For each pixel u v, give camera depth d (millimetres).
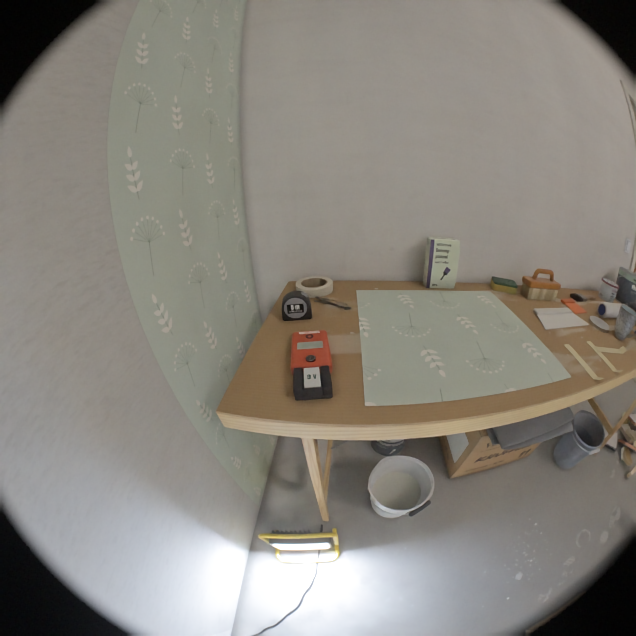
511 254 733
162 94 259
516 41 283
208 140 465
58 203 143
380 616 289
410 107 553
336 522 693
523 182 602
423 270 802
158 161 320
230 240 661
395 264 803
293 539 499
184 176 409
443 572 417
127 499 207
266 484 850
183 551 268
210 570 312
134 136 241
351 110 579
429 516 664
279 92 557
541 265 730
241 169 678
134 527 188
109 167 214
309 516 720
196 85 342
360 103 565
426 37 394
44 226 129
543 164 547
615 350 339
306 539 501
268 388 396
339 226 761
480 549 457
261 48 462
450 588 339
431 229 735
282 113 594
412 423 319
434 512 676
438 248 684
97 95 126
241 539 530
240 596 354
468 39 357
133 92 191
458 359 433
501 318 555
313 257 816
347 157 655
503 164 589
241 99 567
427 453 950
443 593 327
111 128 186
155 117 270
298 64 502
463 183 649
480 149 582
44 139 80
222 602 264
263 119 605
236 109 559
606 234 586
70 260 182
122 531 159
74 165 149
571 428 515
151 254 350
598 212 556
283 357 472
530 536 403
